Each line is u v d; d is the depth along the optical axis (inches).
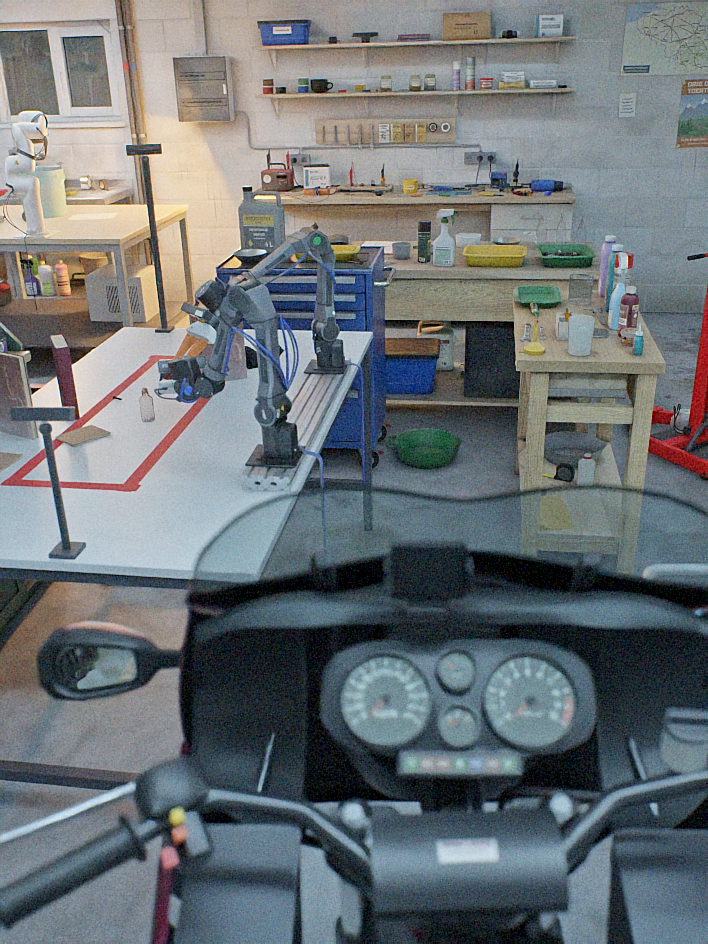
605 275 147.09
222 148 260.33
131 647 41.82
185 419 105.48
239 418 105.34
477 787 40.50
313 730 50.45
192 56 246.90
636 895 36.17
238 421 104.50
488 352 178.34
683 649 40.75
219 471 92.22
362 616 36.97
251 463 89.32
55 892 30.51
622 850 37.73
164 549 78.06
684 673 41.46
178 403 110.36
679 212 249.97
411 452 167.87
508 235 236.81
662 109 239.95
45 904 30.42
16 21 253.95
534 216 233.90
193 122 258.47
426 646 37.32
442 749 35.66
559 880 31.40
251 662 42.21
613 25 233.47
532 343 122.65
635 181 248.22
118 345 132.94
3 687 114.02
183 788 33.20
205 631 37.23
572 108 242.91
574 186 251.04
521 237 236.55
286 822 39.62
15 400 99.96
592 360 119.62
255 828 39.00
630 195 249.91
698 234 251.61
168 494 87.74
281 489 88.08
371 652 37.33
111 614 128.23
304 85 244.75
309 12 242.34
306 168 252.98
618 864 37.35
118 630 42.35
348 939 41.38
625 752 41.44
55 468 74.47
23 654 120.20
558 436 158.43
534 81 235.66
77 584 135.73
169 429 102.84
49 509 85.51
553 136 246.45
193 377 91.13
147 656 42.23
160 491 88.38
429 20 238.98
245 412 107.03
